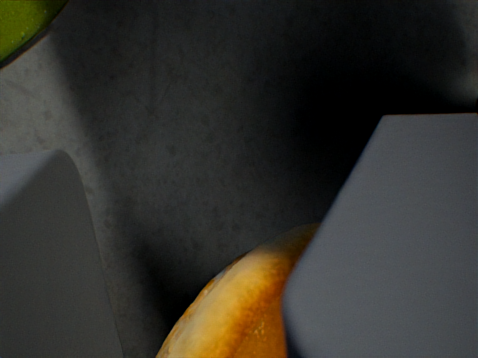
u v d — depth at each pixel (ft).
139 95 0.929
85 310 0.188
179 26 0.949
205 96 0.966
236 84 0.985
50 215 0.172
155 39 0.936
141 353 0.937
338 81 1.053
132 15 0.923
